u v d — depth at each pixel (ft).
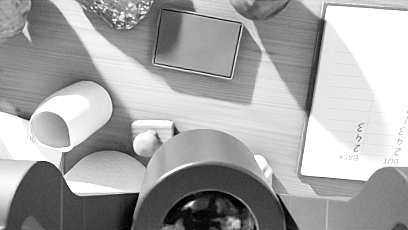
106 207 0.281
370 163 1.475
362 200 0.215
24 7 1.257
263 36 1.411
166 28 1.384
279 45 1.416
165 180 0.300
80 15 1.430
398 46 1.350
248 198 0.305
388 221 0.189
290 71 1.440
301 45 1.412
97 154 1.533
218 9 1.394
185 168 0.299
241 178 0.302
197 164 0.300
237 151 0.357
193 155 0.321
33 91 1.523
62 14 1.433
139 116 1.525
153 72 1.473
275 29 1.401
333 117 1.434
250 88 1.467
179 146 0.368
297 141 1.514
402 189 0.178
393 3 1.353
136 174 1.474
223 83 1.468
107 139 1.560
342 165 1.484
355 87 1.399
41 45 1.470
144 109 1.516
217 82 1.468
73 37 1.454
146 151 1.321
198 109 1.502
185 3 1.395
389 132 1.437
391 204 0.187
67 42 1.461
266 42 1.416
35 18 1.443
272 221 0.309
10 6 1.171
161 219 0.305
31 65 1.494
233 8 1.390
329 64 1.381
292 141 1.515
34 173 0.184
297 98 1.467
